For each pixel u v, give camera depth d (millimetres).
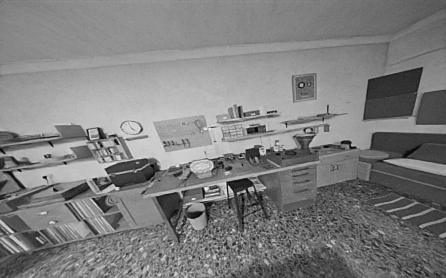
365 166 1562
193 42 1116
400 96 1542
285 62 1439
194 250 1019
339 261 806
